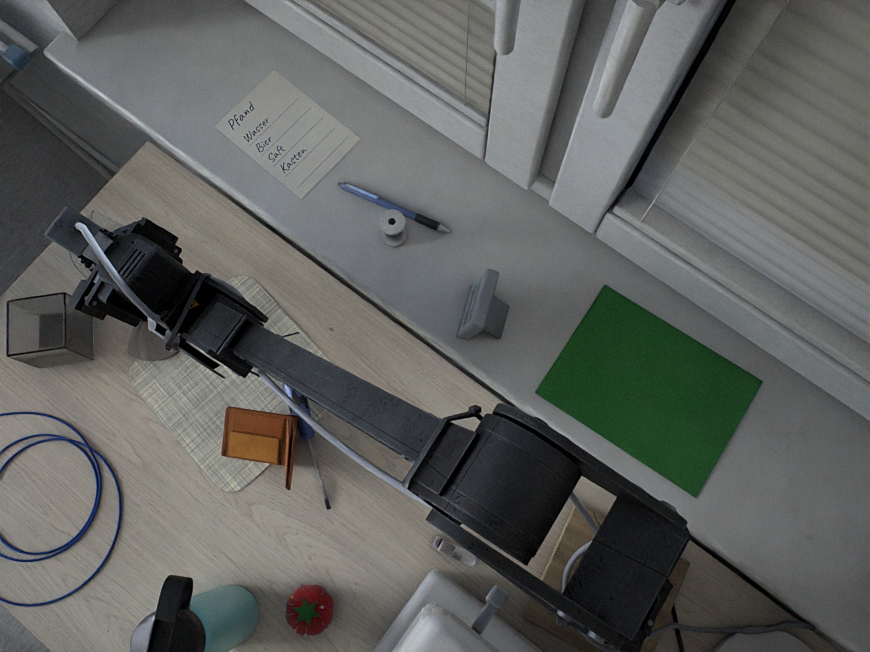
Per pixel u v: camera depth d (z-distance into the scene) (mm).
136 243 691
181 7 925
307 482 946
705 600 899
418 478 438
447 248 833
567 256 828
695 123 574
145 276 680
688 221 701
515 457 403
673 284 763
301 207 850
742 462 765
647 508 418
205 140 876
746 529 748
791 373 788
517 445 405
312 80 894
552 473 403
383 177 858
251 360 634
